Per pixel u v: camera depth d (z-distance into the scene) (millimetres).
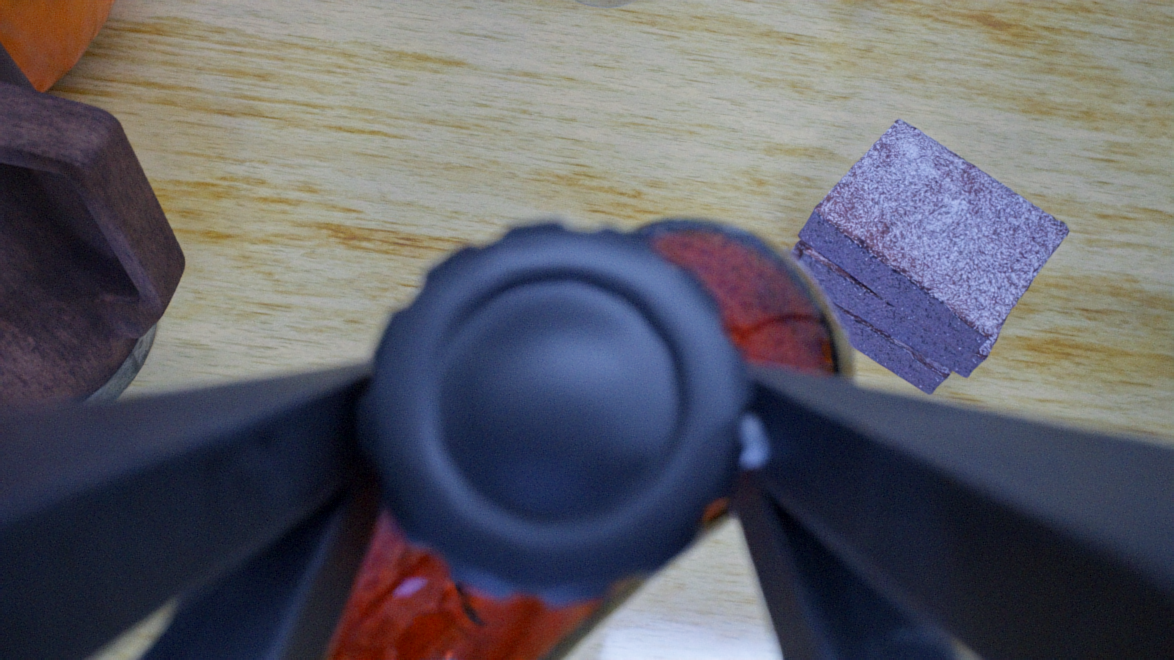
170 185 461
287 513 69
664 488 72
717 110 517
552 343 74
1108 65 563
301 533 78
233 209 458
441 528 72
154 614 51
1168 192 521
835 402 70
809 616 72
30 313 325
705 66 532
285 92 495
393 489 73
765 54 541
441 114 498
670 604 389
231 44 506
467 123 496
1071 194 513
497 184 480
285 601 73
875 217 415
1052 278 486
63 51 422
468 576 72
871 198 420
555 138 497
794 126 517
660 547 72
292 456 69
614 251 77
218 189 462
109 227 294
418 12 530
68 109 272
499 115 501
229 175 467
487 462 73
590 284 77
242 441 60
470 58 518
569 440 72
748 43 543
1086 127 538
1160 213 513
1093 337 471
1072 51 566
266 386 74
